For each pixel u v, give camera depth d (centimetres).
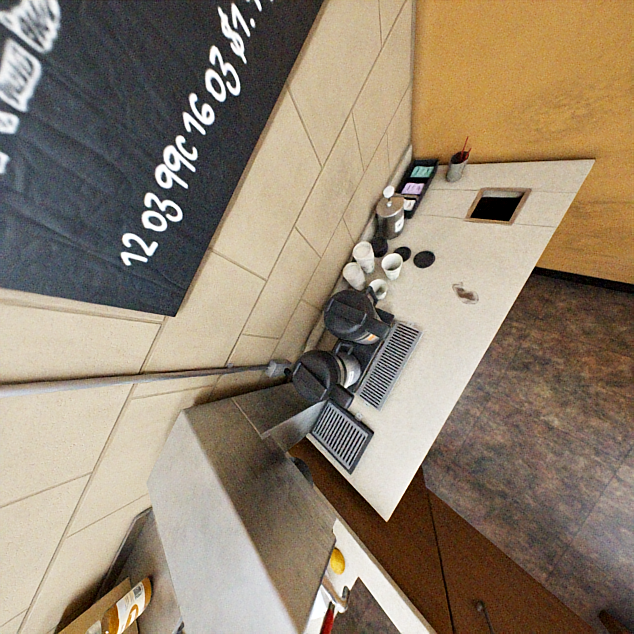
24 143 18.3
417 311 80.3
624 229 78.6
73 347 28.5
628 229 78.0
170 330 38.7
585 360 107.9
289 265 58.6
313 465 85.3
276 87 33.1
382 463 75.0
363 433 77.9
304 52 35.9
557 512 101.8
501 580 78.7
